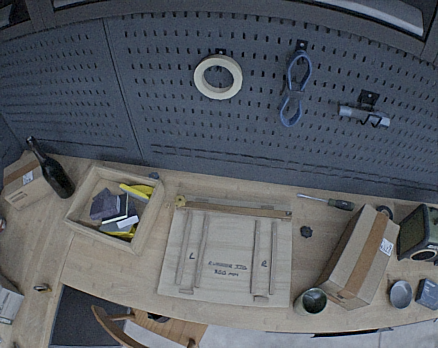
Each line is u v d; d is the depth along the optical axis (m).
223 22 0.503
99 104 0.766
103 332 1.086
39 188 0.880
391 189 0.873
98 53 0.603
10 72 0.665
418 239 0.665
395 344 1.255
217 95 0.619
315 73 0.567
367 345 1.298
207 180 0.981
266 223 0.860
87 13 0.323
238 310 0.709
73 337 0.804
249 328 0.675
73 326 0.817
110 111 0.787
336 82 0.573
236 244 0.818
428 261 0.716
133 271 0.777
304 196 0.926
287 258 0.786
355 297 0.593
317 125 0.702
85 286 0.734
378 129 0.658
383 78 0.522
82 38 0.562
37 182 0.854
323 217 0.887
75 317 0.841
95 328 1.005
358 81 0.552
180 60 0.604
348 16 0.275
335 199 0.929
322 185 0.930
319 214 0.894
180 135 0.836
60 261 0.777
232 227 0.853
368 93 0.569
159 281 0.745
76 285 0.733
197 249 0.808
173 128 0.814
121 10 0.320
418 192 0.853
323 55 0.522
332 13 0.279
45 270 0.751
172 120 0.785
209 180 0.981
